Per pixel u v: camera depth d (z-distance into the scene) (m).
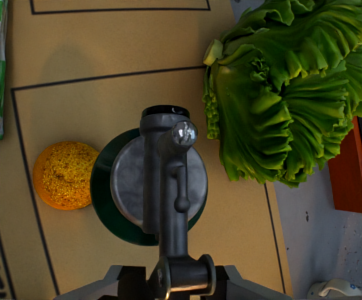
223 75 0.274
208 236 0.342
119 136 0.158
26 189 0.267
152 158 0.113
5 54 0.269
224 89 0.273
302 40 0.217
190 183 0.132
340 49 0.213
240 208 0.364
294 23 0.243
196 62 0.358
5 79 0.267
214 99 0.302
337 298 0.062
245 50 0.253
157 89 0.333
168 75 0.341
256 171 0.249
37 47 0.282
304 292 0.400
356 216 0.464
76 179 0.254
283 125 0.212
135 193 0.124
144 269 0.103
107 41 0.314
